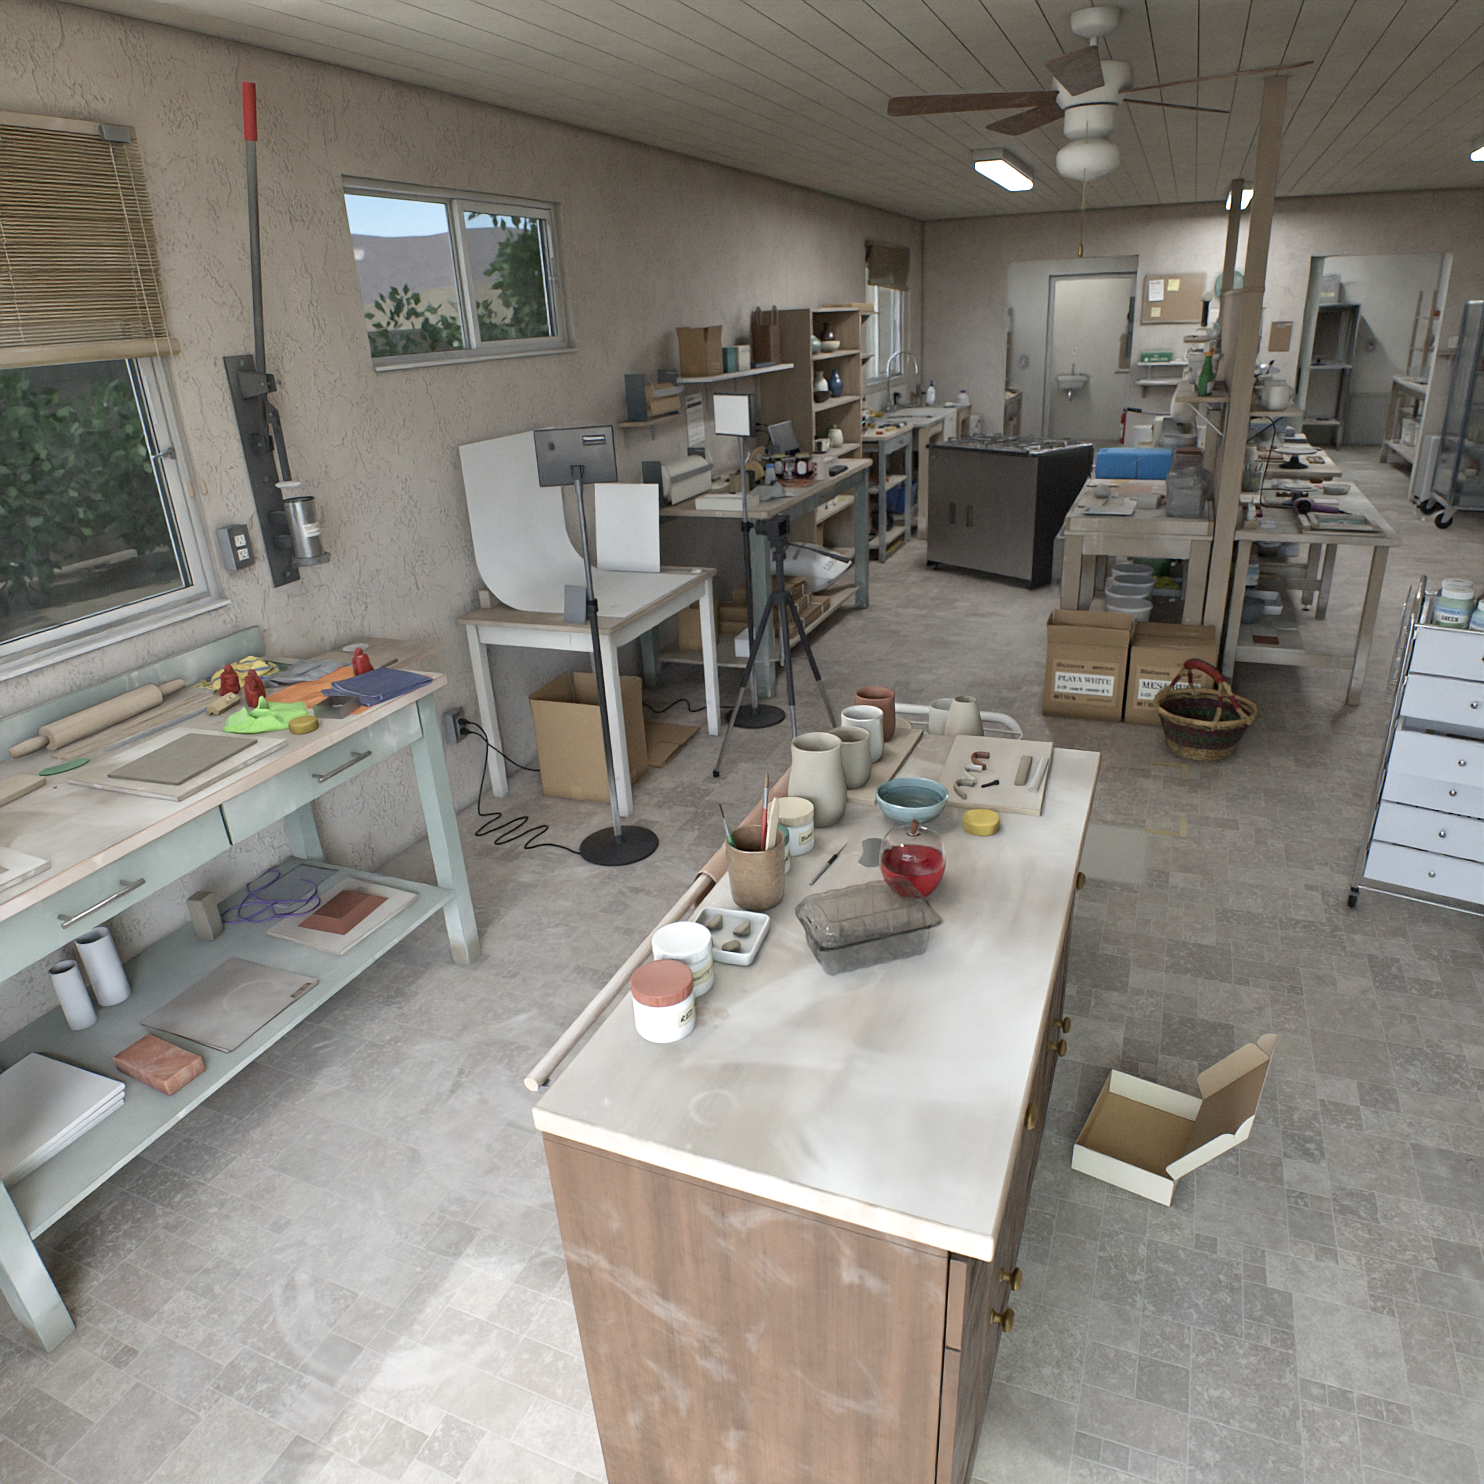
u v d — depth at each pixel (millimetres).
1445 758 2572
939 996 1343
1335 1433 1563
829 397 6411
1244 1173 2069
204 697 2562
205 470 2670
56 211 2169
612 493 4162
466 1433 1650
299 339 2906
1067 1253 1920
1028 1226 1984
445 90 3296
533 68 3100
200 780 2034
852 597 6457
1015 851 1689
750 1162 1094
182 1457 1620
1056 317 12724
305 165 2842
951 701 2455
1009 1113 1140
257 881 2912
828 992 1364
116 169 2275
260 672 2675
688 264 5082
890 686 4902
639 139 4425
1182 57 3317
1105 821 3526
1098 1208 2014
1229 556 4336
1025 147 5160
